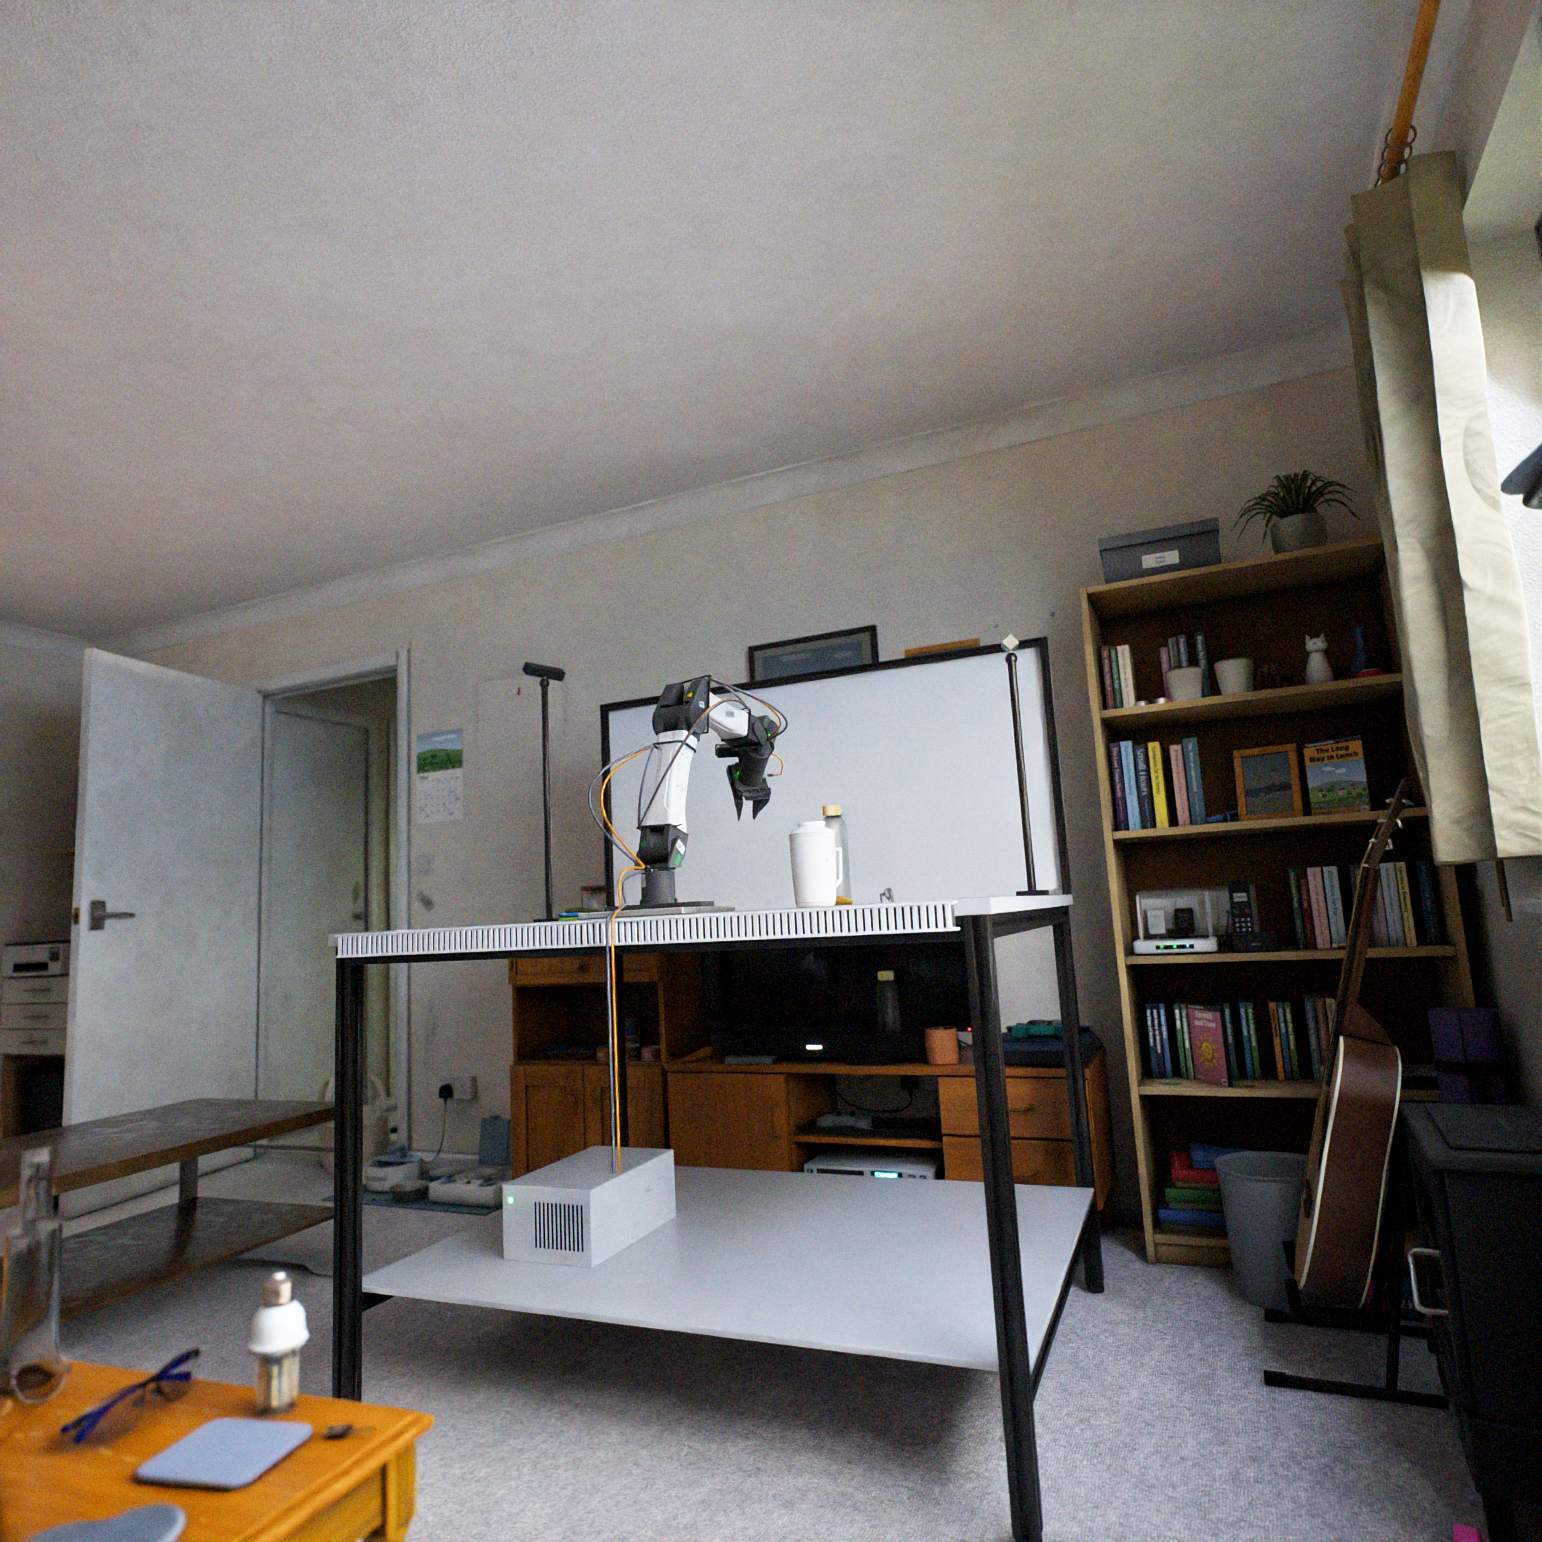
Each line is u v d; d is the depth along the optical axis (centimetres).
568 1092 314.6
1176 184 212.3
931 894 256.8
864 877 264.4
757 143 194.8
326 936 492.6
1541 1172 133.8
